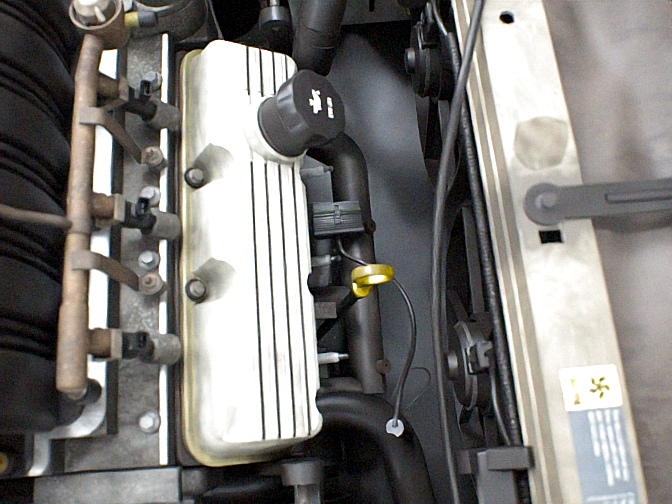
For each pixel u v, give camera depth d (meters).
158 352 0.469
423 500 0.647
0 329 0.394
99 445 0.468
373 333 0.690
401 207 1.002
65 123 0.509
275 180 0.549
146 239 0.517
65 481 0.457
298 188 0.558
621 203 0.384
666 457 0.364
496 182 0.423
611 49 0.452
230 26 1.070
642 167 0.423
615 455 0.342
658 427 0.366
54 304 0.446
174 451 0.486
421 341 0.932
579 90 0.435
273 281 0.519
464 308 0.758
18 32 0.437
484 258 0.465
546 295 0.371
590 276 0.374
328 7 0.557
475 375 0.557
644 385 0.373
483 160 0.457
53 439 0.453
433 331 0.458
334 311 0.654
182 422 0.491
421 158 1.021
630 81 0.441
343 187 0.738
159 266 0.509
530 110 0.408
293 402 0.497
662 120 0.429
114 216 0.461
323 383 0.669
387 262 0.969
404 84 1.063
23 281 0.405
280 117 0.514
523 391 0.402
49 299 0.437
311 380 0.508
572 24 0.457
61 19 0.496
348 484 1.062
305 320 0.522
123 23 0.476
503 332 0.449
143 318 0.497
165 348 0.474
